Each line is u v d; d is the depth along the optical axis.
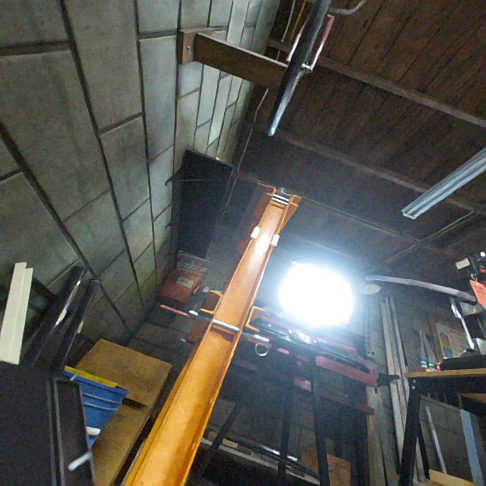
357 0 1.372
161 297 1.970
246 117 2.060
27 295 0.546
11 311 0.490
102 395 0.790
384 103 1.723
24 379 0.291
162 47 0.657
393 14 1.375
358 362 1.977
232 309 0.700
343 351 2.062
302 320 2.555
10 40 0.353
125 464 1.207
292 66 0.726
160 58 0.671
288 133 2.059
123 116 0.649
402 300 3.099
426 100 1.537
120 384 1.068
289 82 0.759
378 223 2.539
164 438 0.483
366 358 2.453
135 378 1.101
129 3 0.502
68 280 0.739
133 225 1.022
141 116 0.726
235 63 0.764
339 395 1.782
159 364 1.174
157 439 0.479
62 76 0.448
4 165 0.429
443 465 1.943
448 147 1.824
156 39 0.624
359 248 2.985
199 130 1.186
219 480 1.616
